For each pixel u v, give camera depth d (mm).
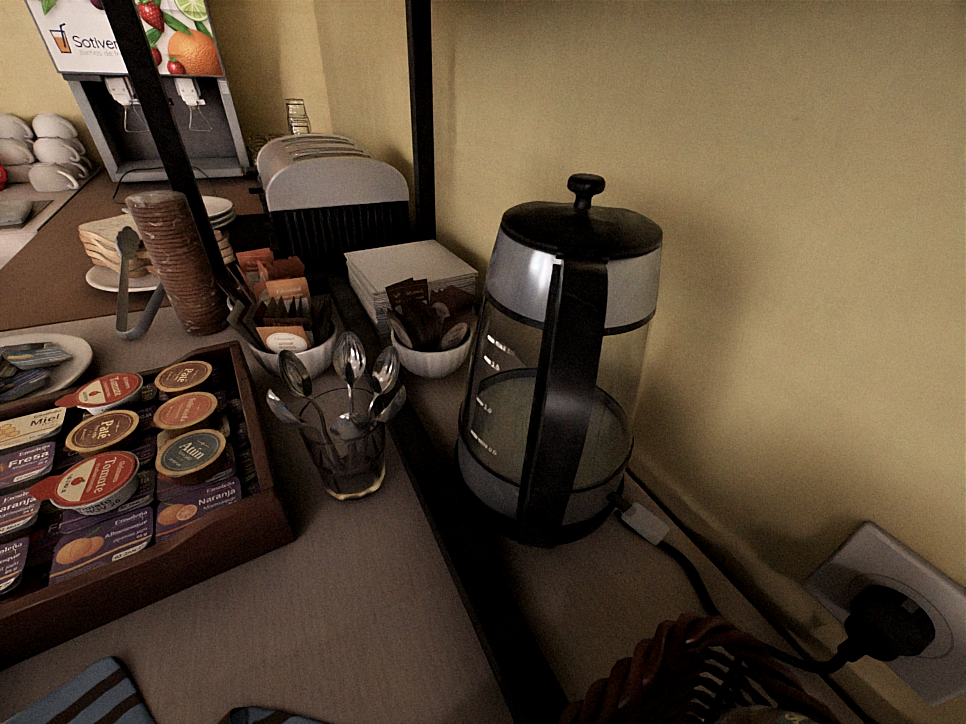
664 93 333
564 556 350
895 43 212
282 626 299
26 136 1220
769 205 283
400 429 421
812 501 303
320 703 264
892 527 262
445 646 293
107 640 287
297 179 704
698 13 295
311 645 290
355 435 301
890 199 228
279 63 1468
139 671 274
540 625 306
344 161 720
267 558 338
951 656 243
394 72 872
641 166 369
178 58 1080
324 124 1625
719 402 354
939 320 221
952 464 230
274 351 481
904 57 211
